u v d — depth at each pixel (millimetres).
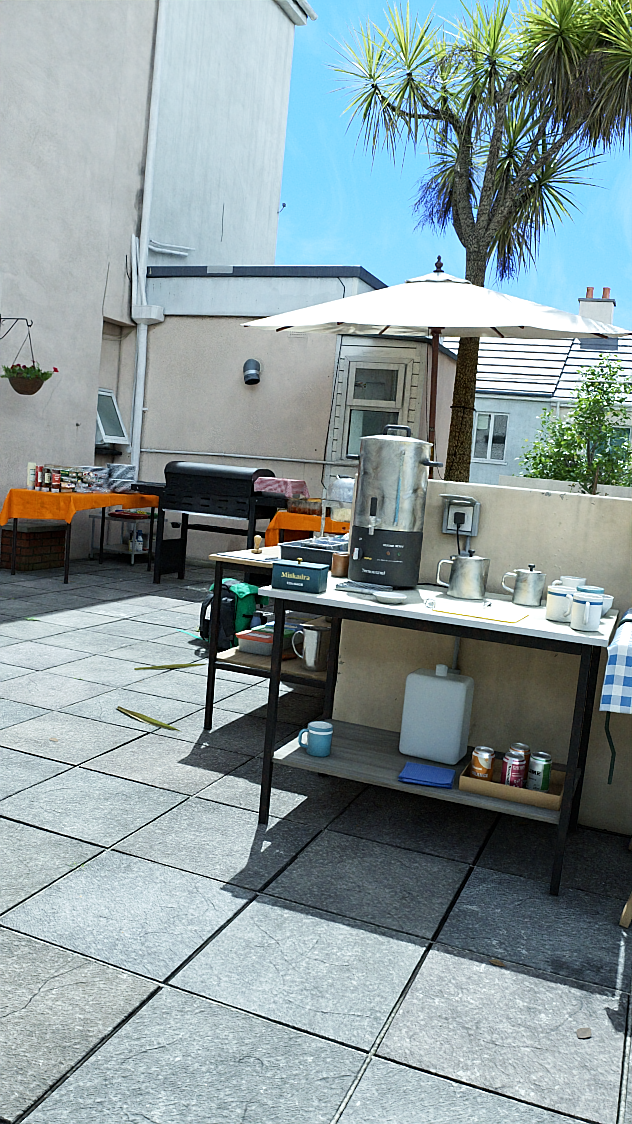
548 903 2321
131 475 7869
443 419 8604
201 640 5247
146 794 2829
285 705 4016
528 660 2926
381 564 2757
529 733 2943
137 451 8788
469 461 7803
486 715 2993
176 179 9058
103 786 2861
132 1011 1716
